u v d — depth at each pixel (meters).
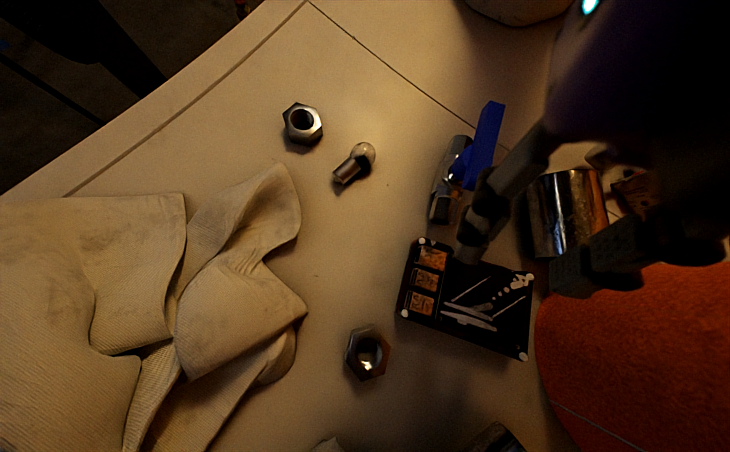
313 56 0.262
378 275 0.219
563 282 0.128
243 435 0.184
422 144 0.256
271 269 0.209
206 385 0.179
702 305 0.148
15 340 0.135
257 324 0.160
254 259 0.197
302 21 0.269
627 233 0.102
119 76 0.629
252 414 0.187
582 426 0.191
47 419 0.129
